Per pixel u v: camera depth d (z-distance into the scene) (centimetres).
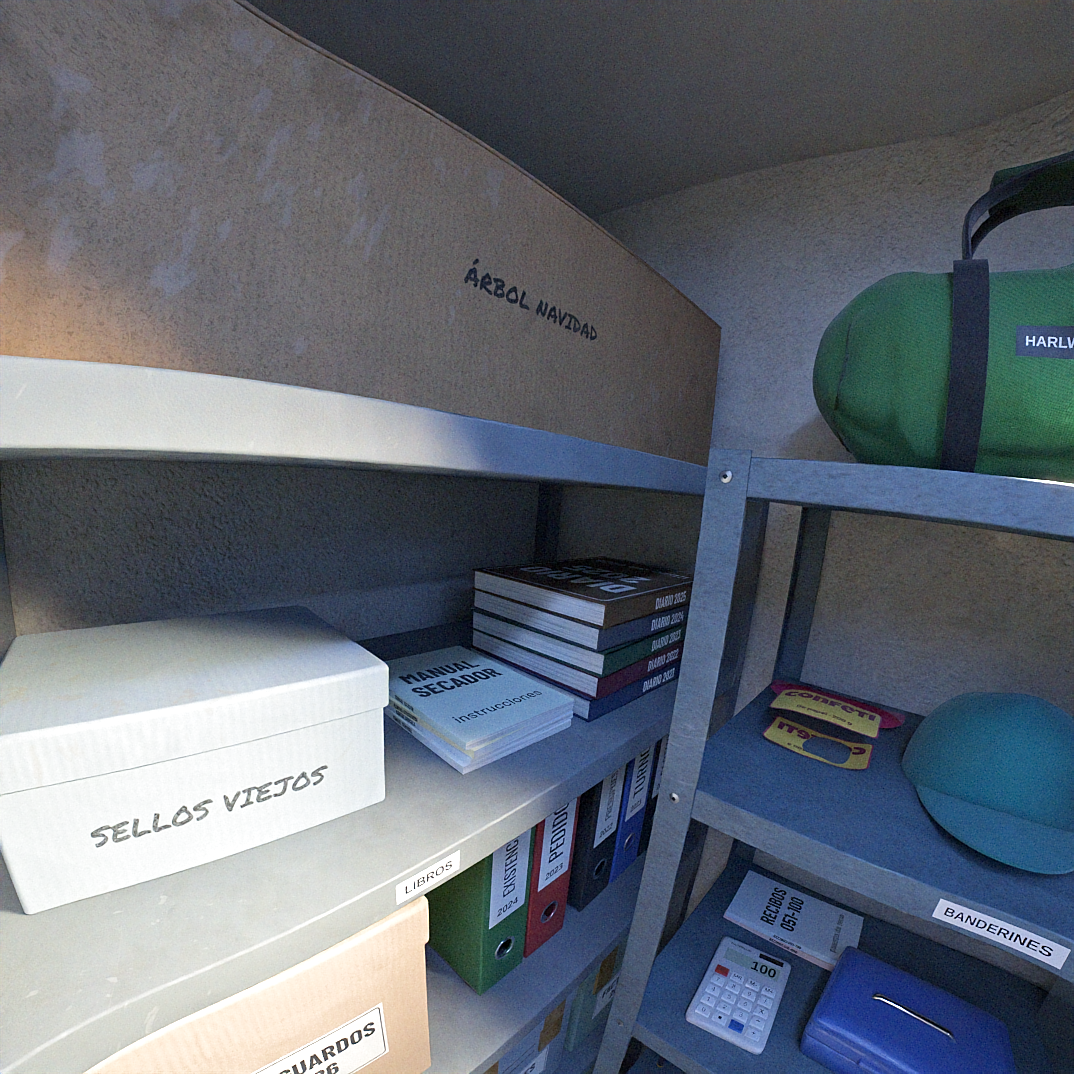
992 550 52.0
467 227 33.5
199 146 19.5
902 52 38.2
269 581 63.1
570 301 43.6
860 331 36.2
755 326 70.1
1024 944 23.5
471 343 36.1
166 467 51.0
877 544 61.9
